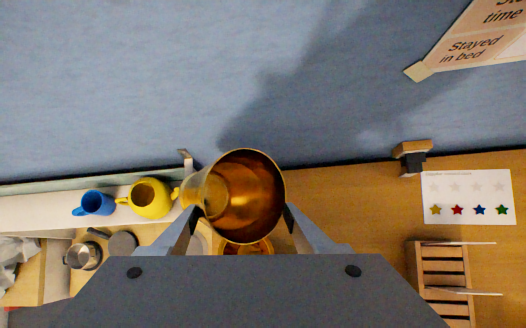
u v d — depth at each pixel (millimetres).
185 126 312
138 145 361
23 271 706
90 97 247
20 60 198
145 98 252
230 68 216
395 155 407
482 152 449
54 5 156
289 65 215
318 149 404
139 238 768
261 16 169
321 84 242
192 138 346
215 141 358
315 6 163
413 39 193
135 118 289
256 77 228
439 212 404
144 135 331
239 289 83
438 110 299
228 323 70
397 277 86
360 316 71
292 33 183
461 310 358
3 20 164
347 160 462
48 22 167
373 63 217
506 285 378
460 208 400
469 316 356
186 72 218
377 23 178
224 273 91
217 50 196
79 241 802
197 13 165
